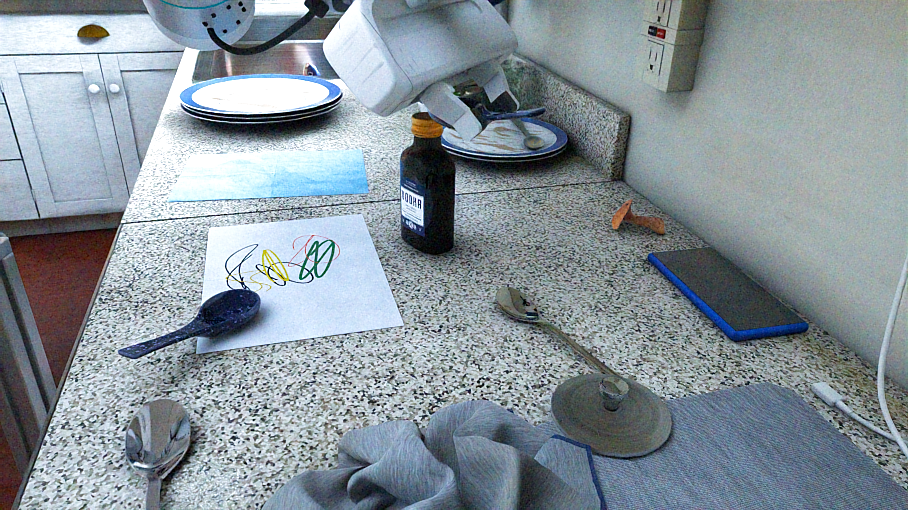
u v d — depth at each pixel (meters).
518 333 0.566
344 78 0.463
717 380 0.516
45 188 2.563
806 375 0.525
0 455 1.647
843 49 0.538
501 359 0.533
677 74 0.717
